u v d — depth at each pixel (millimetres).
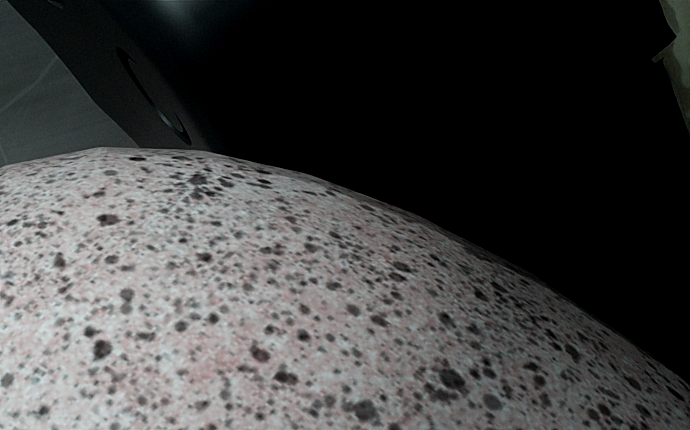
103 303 85
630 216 142
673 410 90
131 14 118
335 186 98
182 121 126
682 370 155
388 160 127
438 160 129
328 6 118
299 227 89
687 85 220
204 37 116
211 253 87
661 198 142
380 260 89
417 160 129
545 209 137
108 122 249
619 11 130
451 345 85
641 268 145
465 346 85
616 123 135
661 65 137
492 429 82
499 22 125
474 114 129
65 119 249
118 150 97
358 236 90
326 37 119
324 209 92
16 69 247
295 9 117
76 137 249
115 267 86
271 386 82
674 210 144
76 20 140
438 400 82
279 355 83
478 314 88
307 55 119
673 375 95
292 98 120
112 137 249
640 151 138
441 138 128
